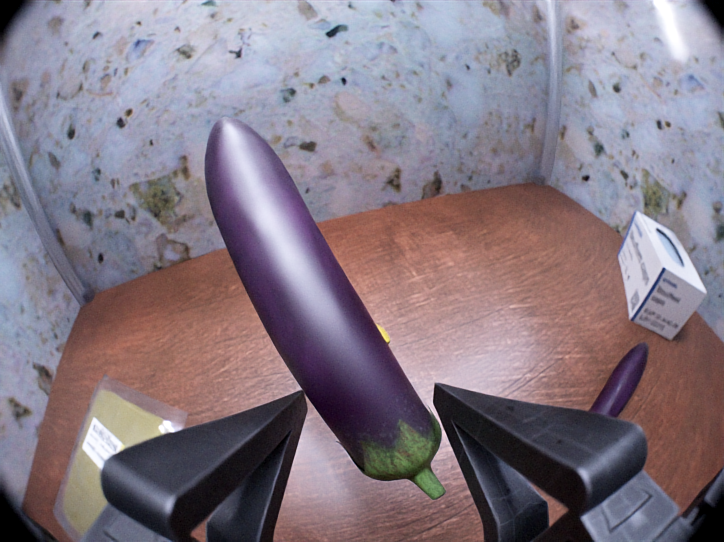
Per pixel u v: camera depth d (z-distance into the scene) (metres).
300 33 0.304
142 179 0.343
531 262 0.396
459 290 0.364
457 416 0.070
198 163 0.378
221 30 0.251
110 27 0.136
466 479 0.058
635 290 0.269
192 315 0.355
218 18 0.233
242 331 0.331
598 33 0.244
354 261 0.430
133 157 0.312
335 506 0.163
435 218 0.517
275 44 0.303
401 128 0.468
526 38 0.380
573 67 0.383
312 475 0.189
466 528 0.130
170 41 0.222
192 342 0.314
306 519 0.150
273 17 0.269
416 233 0.480
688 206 0.212
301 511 0.157
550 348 0.268
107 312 0.357
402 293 0.369
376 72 0.386
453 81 0.430
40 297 0.222
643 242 0.267
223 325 0.339
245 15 0.249
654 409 0.140
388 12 0.312
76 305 0.350
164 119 0.304
